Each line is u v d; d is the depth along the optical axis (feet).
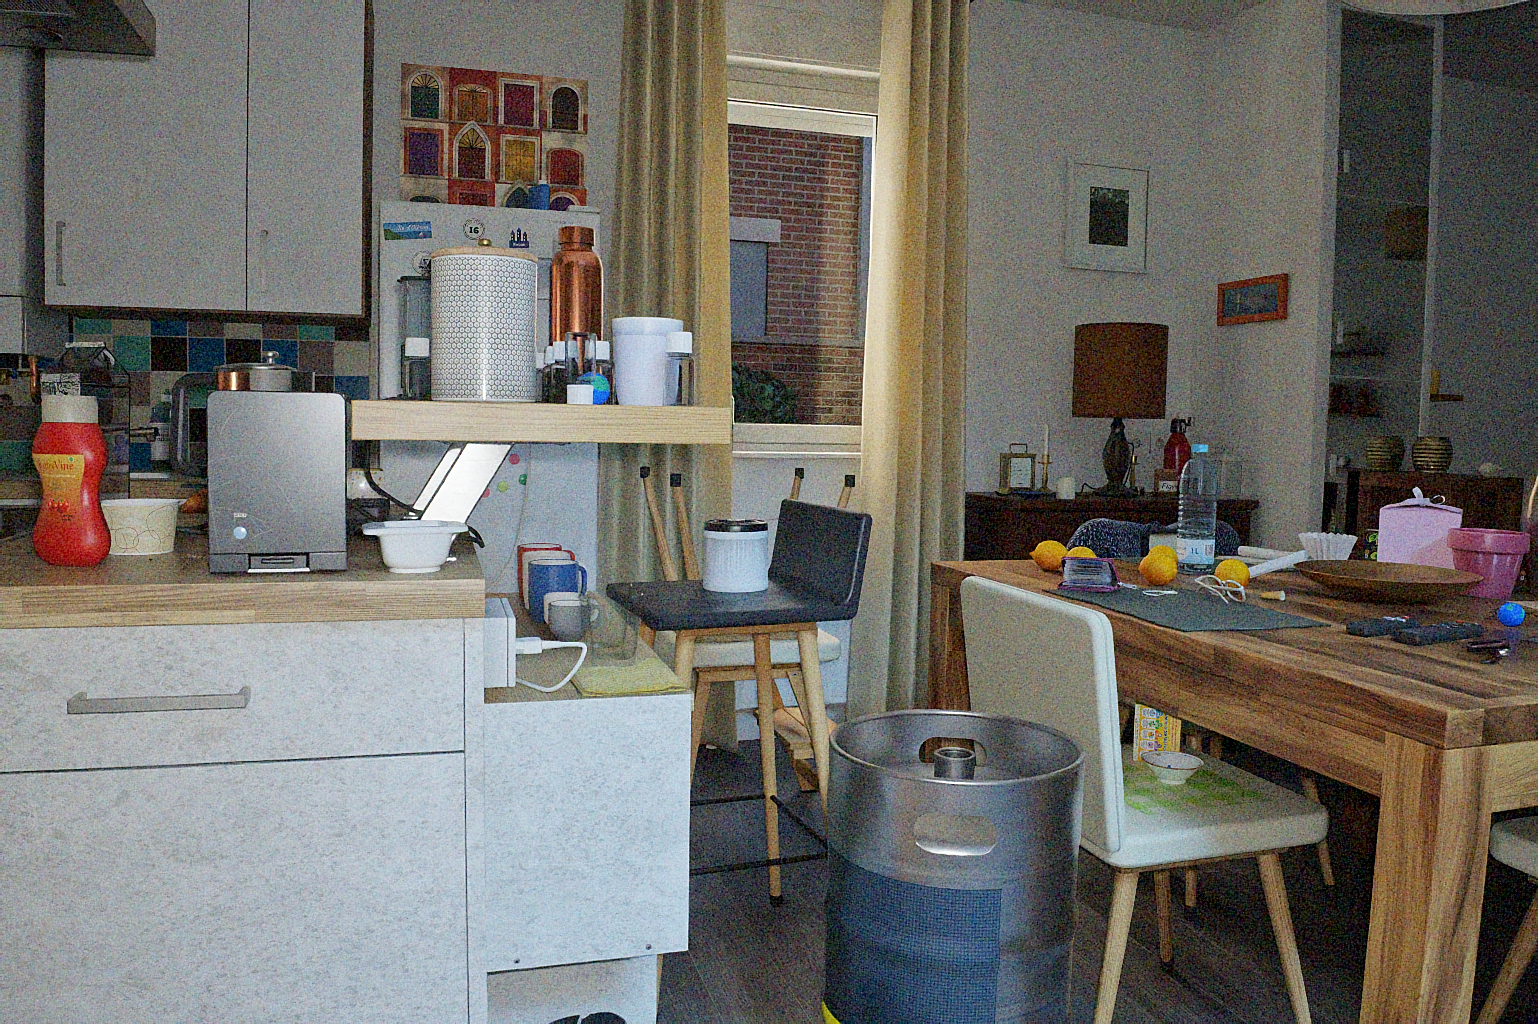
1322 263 11.497
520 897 4.263
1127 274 13.181
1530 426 15.285
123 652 3.460
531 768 4.238
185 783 3.543
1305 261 11.674
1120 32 12.912
